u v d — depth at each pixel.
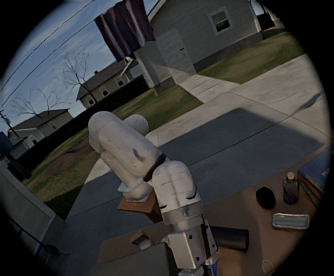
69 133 11.781
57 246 1.780
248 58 4.484
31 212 1.787
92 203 2.246
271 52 3.878
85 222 1.938
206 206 0.474
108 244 0.534
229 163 1.550
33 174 7.423
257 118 1.900
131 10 0.925
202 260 0.215
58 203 2.787
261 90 2.441
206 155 1.838
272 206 0.366
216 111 2.656
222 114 2.460
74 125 11.456
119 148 0.299
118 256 0.472
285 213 0.334
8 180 1.664
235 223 0.385
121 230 1.533
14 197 1.652
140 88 10.482
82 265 1.360
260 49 4.681
